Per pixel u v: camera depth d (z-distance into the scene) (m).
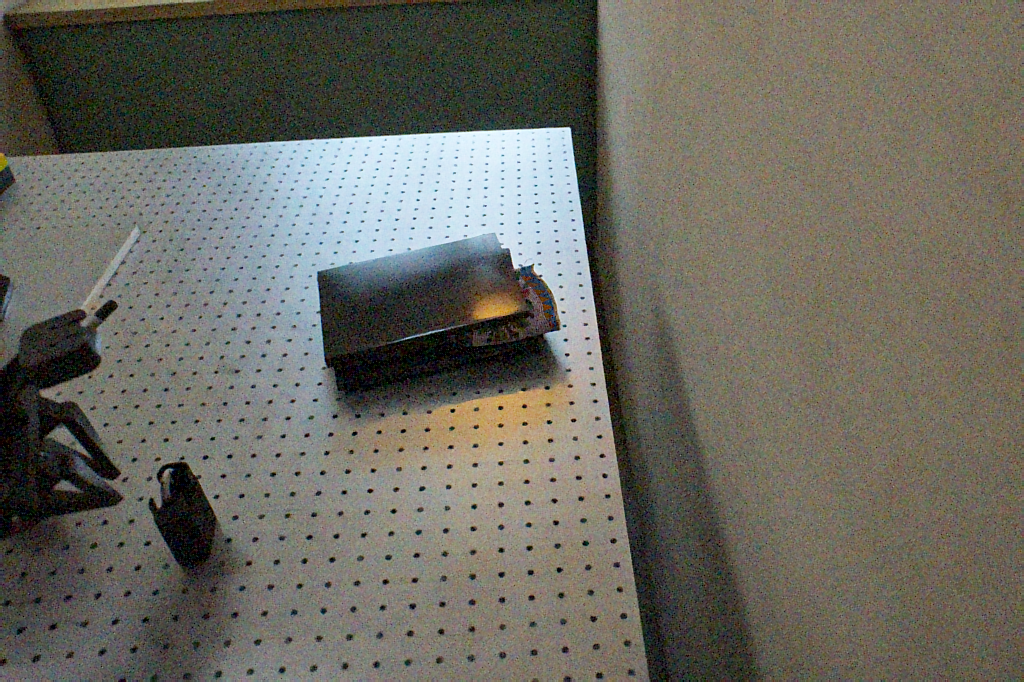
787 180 0.592
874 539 0.451
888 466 0.431
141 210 1.124
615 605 0.633
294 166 1.244
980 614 0.333
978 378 0.336
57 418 0.562
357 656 0.584
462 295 0.897
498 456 0.767
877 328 0.443
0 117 1.733
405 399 0.828
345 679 0.568
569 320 0.946
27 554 0.641
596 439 0.790
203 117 1.996
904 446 0.411
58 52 1.842
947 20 0.348
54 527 0.665
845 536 0.498
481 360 0.883
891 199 0.418
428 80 2.037
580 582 0.651
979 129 0.328
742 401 0.755
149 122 1.979
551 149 1.306
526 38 2.014
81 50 1.849
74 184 1.183
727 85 0.752
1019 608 0.303
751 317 0.711
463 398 0.833
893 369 0.423
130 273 0.993
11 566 0.631
